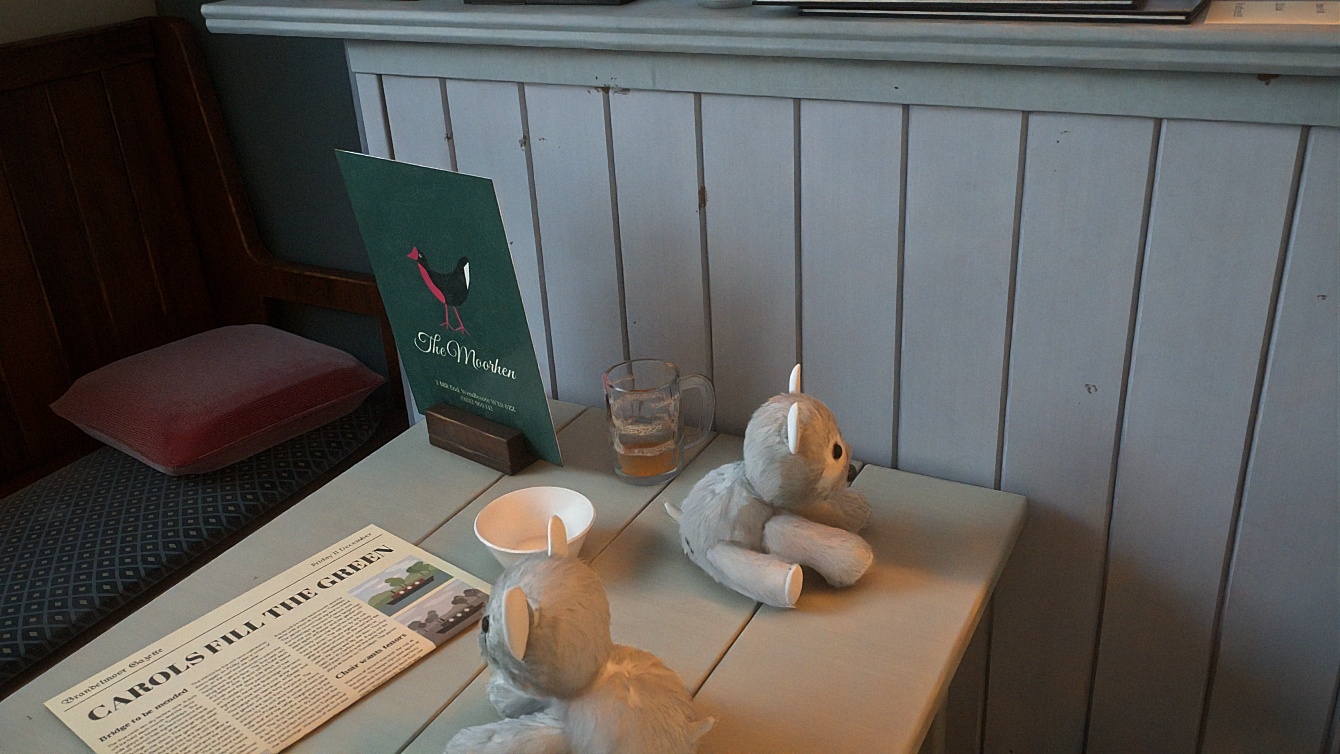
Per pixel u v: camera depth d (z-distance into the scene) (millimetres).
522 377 1065
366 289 1870
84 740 808
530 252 1217
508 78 1132
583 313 1216
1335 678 984
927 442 1080
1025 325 988
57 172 1777
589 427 1197
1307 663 991
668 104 1067
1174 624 1034
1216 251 891
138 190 1904
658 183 1107
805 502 906
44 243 1777
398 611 920
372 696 838
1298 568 961
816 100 996
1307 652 987
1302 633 982
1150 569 1024
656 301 1164
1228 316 906
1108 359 966
